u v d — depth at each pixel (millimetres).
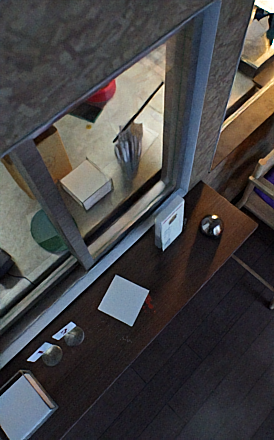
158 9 513
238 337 1791
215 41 697
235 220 1201
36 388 965
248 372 1722
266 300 1867
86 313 1079
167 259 1147
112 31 475
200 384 1704
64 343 1043
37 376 1007
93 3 422
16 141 477
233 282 1911
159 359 1754
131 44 520
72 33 428
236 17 696
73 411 968
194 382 1708
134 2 469
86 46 458
